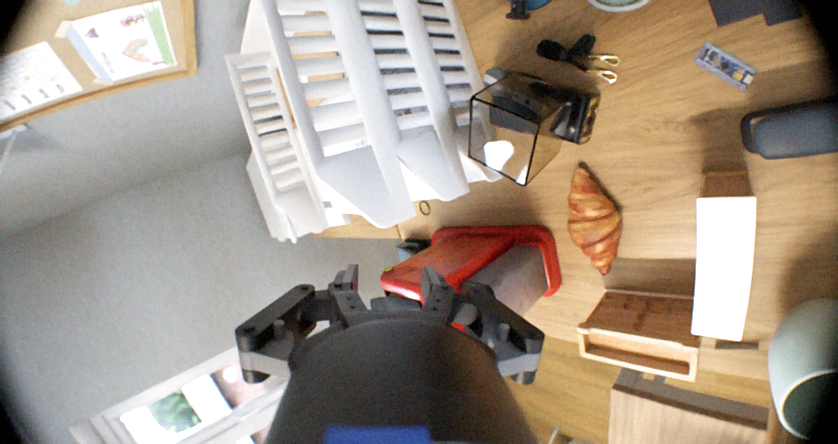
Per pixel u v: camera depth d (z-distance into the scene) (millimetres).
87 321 844
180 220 1085
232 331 1188
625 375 437
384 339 73
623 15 237
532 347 120
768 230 197
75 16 202
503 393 65
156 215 1029
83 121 410
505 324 132
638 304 310
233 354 1335
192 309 1097
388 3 309
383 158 299
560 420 1549
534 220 418
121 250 943
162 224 1042
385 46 305
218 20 363
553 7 285
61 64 248
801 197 166
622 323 287
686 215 259
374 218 290
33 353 691
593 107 284
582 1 260
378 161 295
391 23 311
